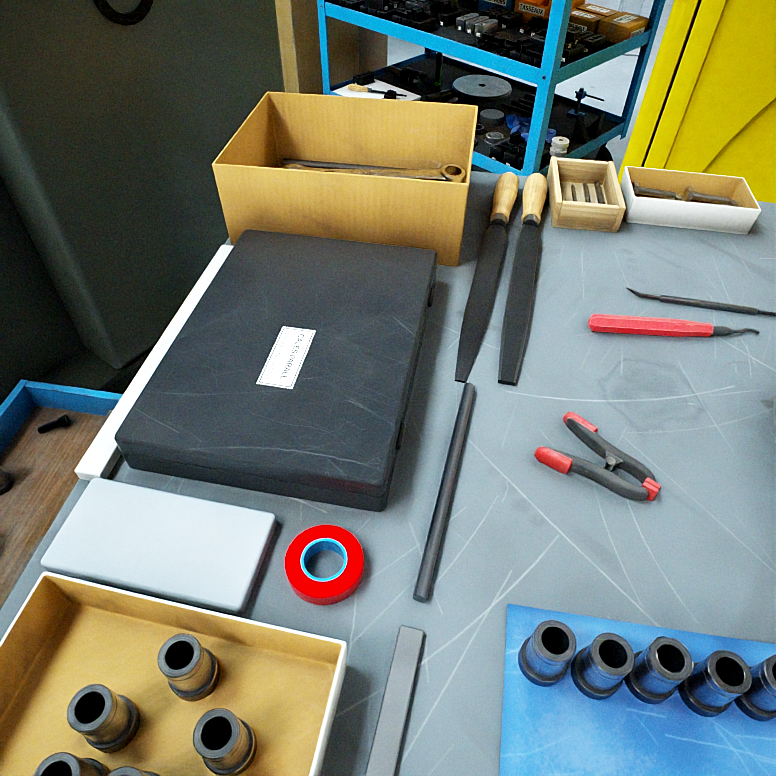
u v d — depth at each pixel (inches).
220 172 23.89
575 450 18.99
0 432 30.06
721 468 18.53
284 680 14.11
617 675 12.81
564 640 13.62
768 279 25.24
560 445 19.13
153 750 13.04
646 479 17.60
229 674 14.18
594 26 76.78
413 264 23.06
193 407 18.06
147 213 31.77
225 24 30.24
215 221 35.99
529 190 28.21
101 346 34.57
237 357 19.54
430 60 106.07
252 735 12.94
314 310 21.17
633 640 14.85
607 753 13.12
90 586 14.21
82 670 14.18
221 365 19.28
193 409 18.01
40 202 27.11
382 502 17.01
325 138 29.99
